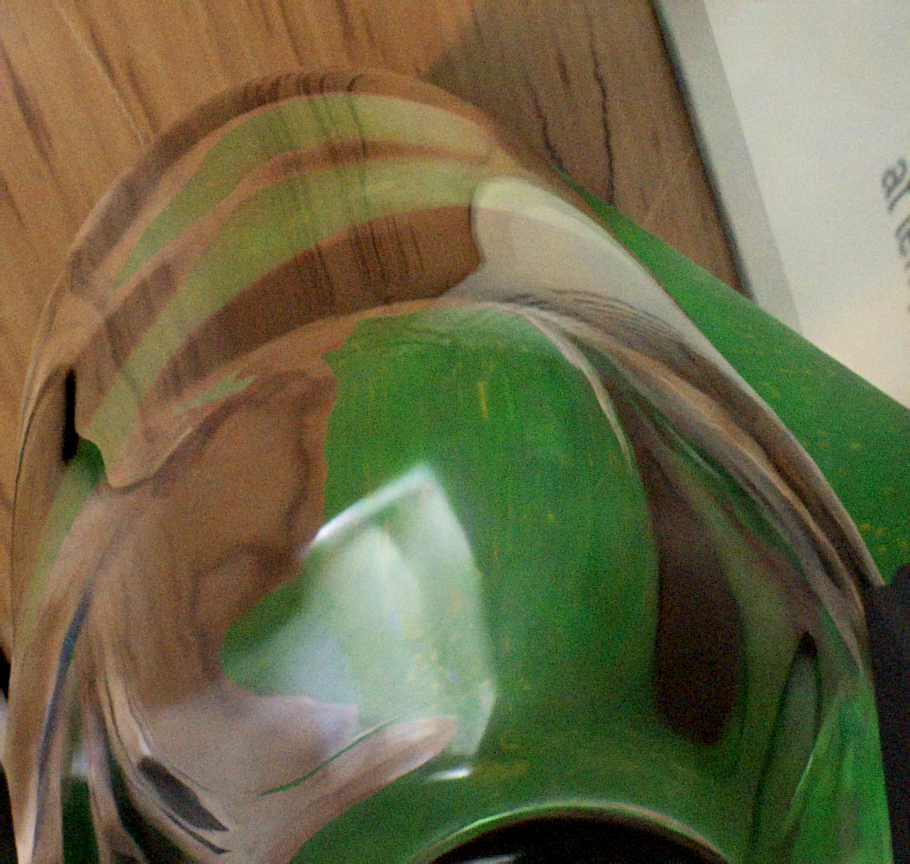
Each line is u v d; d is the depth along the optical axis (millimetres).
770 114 327
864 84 334
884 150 340
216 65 286
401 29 297
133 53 280
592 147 318
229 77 287
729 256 337
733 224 331
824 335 346
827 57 329
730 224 331
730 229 332
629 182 323
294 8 288
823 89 330
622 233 284
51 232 282
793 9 323
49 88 276
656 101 321
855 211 341
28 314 284
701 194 330
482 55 304
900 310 352
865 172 339
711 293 273
